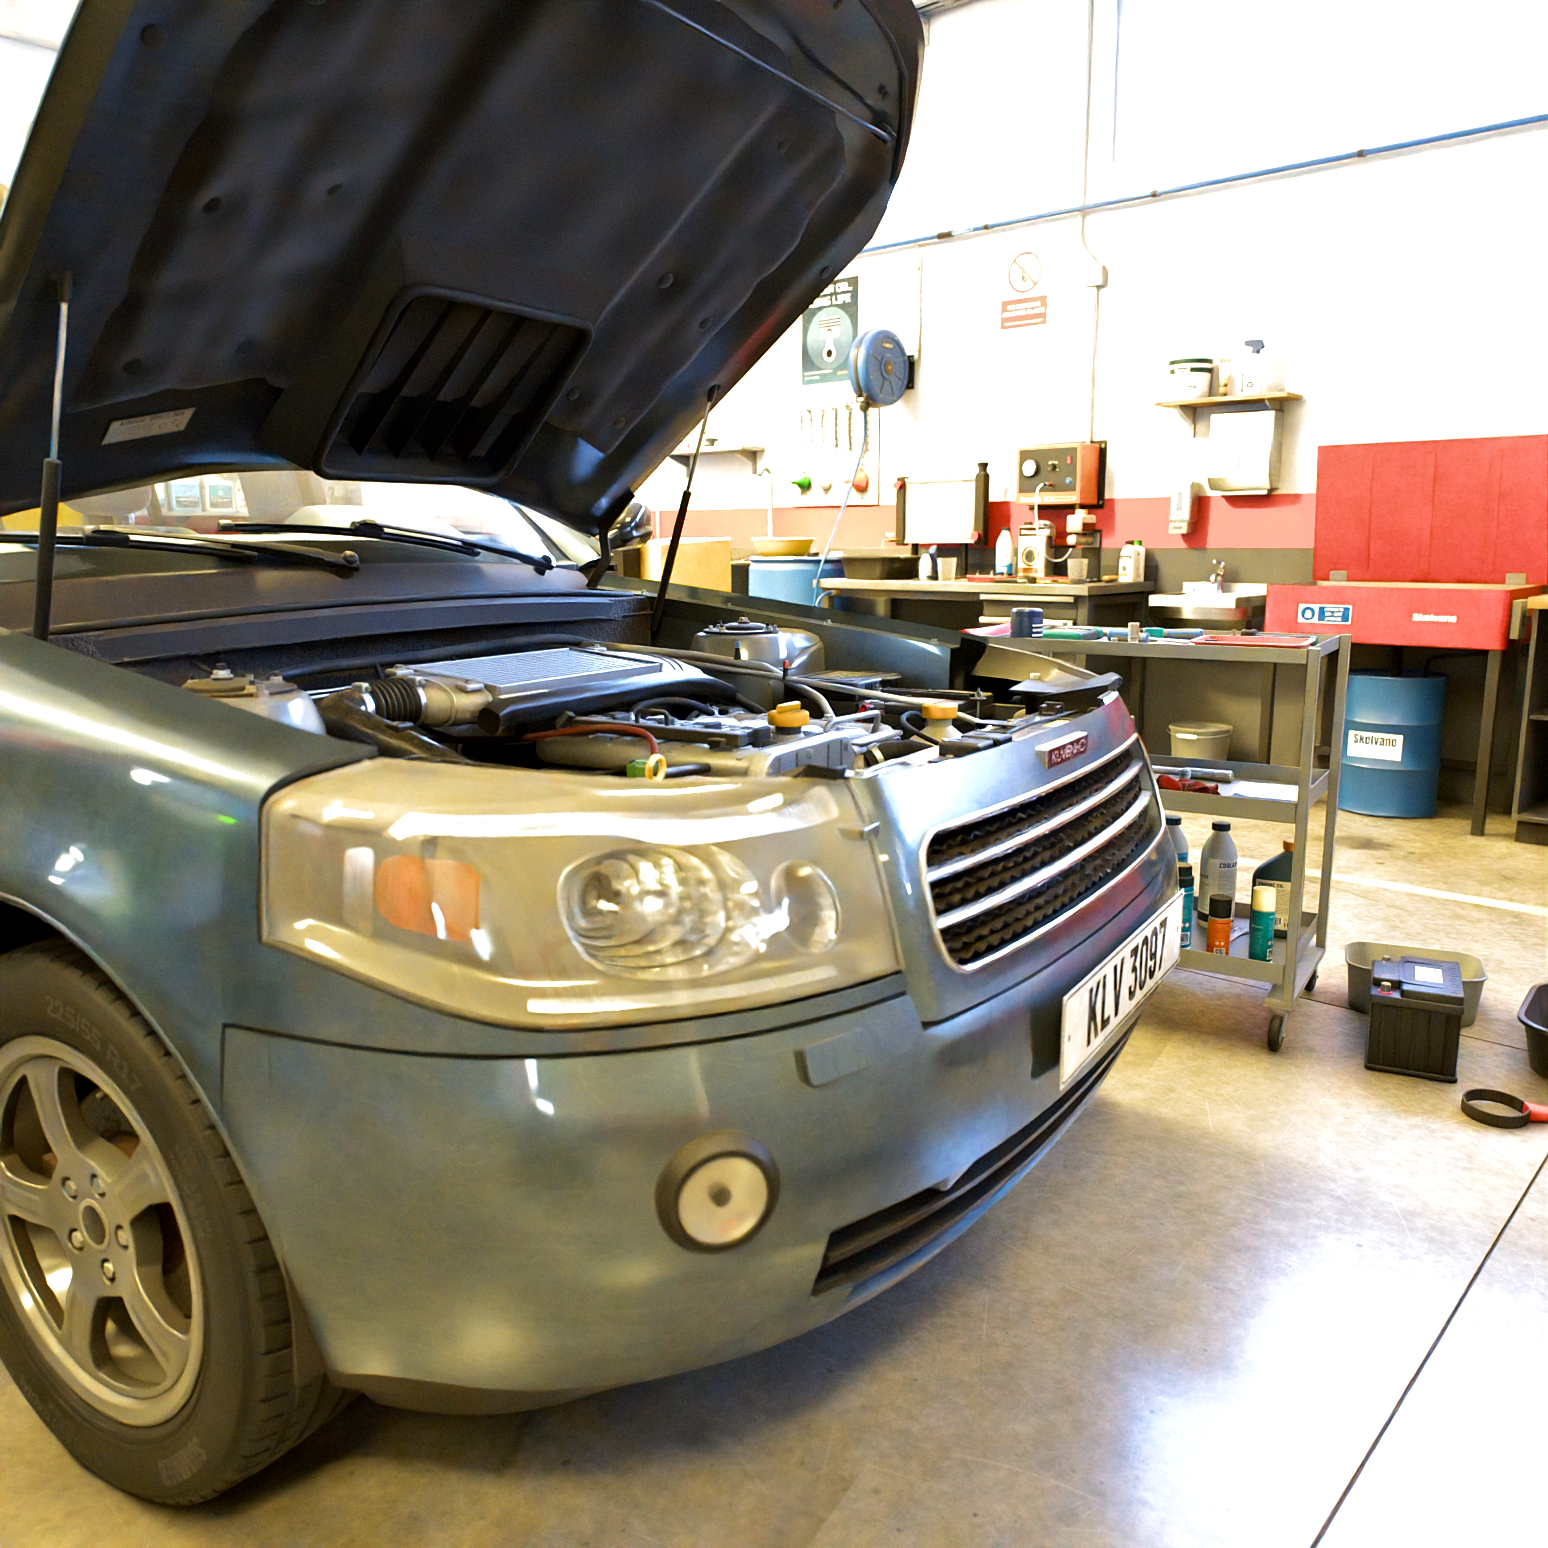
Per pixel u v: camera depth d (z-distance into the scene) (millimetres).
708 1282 1157
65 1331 1503
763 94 1953
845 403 7120
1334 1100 2514
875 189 2307
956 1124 1287
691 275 2267
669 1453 1553
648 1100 1114
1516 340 4917
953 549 6795
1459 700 5233
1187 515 5803
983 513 6425
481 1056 1116
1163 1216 2089
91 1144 1445
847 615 2617
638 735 1802
